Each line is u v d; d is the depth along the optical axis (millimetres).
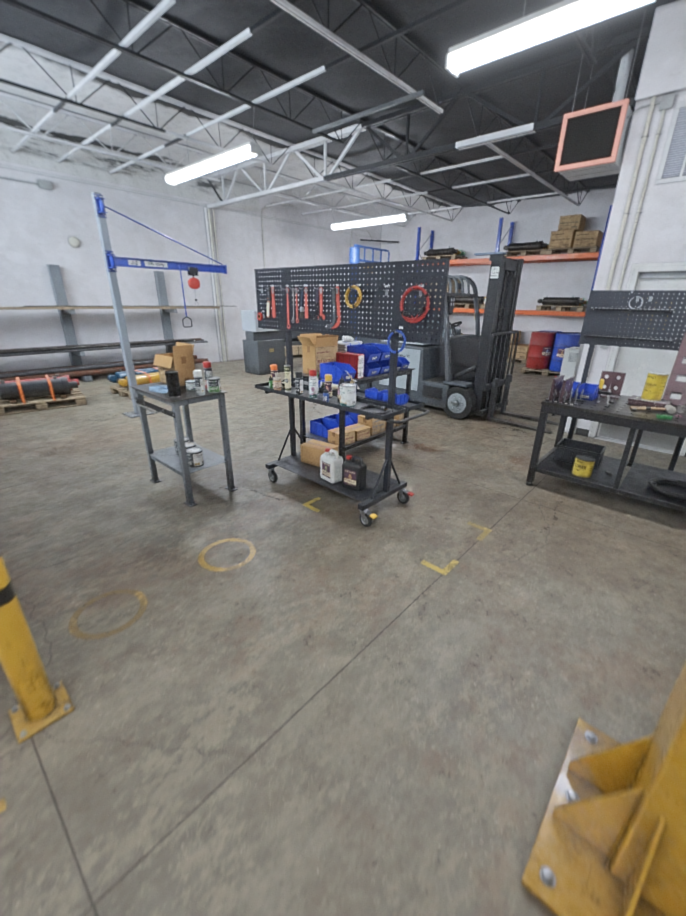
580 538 3101
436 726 1712
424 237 13666
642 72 4127
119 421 5765
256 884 1242
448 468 4353
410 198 10590
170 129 6973
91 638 2118
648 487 3507
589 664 2020
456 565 2758
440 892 1232
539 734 1688
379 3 3979
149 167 8719
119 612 2296
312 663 1997
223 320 10843
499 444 5114
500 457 4687
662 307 3625
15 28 4373
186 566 2698
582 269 10933
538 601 2439
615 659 2051
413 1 3905
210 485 3861
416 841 1347
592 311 3987
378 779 1519
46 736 1646
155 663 1982
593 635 2197
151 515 3315
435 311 2578
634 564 2803
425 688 1879
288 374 3479
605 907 1188
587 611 2367
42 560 2732
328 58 4787
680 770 1025
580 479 3647
